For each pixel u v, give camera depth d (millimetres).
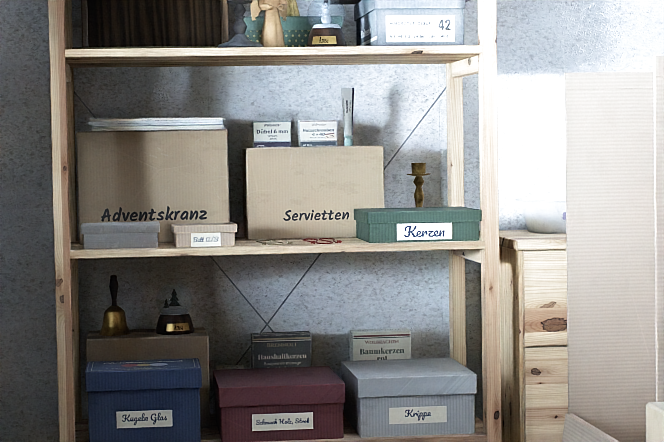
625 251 2844
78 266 3632
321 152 3492
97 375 3245
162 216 3428
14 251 3613
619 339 2850
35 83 3603
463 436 3313
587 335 2843
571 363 2842
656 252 2342
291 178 3487
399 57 3392
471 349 3746
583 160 2828
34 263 3620
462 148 3645
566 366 3355
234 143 3661
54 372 3636
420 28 3308
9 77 3595
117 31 3474
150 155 3419
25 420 3633
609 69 3756
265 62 3495
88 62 3381
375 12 3305
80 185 3405
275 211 3486
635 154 2839
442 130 3716
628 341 2852
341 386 3297
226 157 3438
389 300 3718
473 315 3743
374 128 3697
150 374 3258
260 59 3379
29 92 3602
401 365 3485
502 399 3533
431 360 3559
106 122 3364
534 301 3340
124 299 3647
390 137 3702
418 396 3321
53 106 3184
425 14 3308
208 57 3277
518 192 3743
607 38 3752
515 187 3742
